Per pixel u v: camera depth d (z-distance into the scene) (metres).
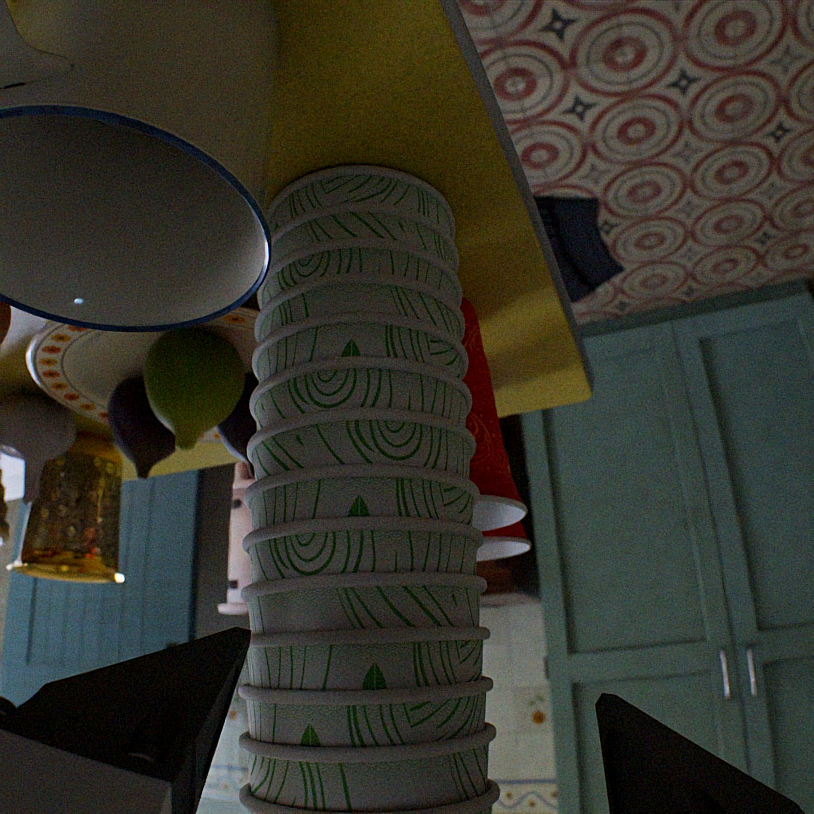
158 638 2.079
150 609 2.135
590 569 1.617
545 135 1.191
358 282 0.208
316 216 0.222
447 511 0.190
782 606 1.395
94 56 0.113
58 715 0.098
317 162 0.228
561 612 1.597
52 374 0.341
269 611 0.177
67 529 0.428
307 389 0.197
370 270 0.212
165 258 0.184
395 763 0.152
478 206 0.255
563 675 1.535
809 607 1.368
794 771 1.241
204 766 0.122
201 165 0.198
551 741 1.880
